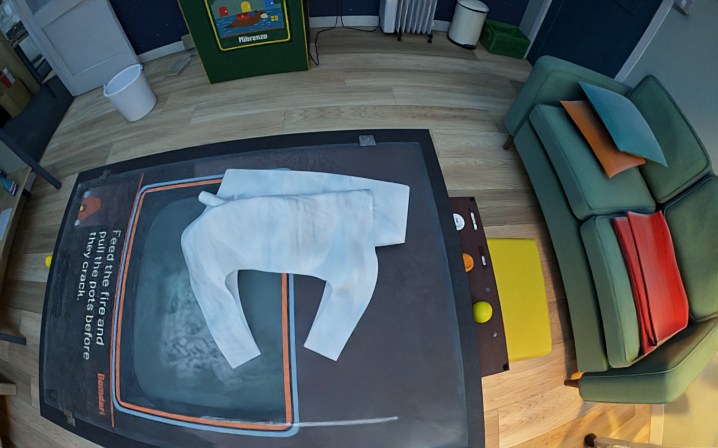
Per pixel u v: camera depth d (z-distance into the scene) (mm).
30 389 755
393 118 1396
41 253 1093
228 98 1494
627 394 465
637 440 634
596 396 599
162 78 1661
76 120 1573
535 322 545
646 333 499
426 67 1609
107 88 1273
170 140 1374
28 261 1068
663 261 573
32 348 857
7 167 1047
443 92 1501
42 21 909
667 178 619
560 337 930
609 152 711
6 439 546
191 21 1127
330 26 1842
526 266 601
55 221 1181
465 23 1569
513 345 527
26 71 1712
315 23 1807
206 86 1563
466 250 481
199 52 1329
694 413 384
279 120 1397
